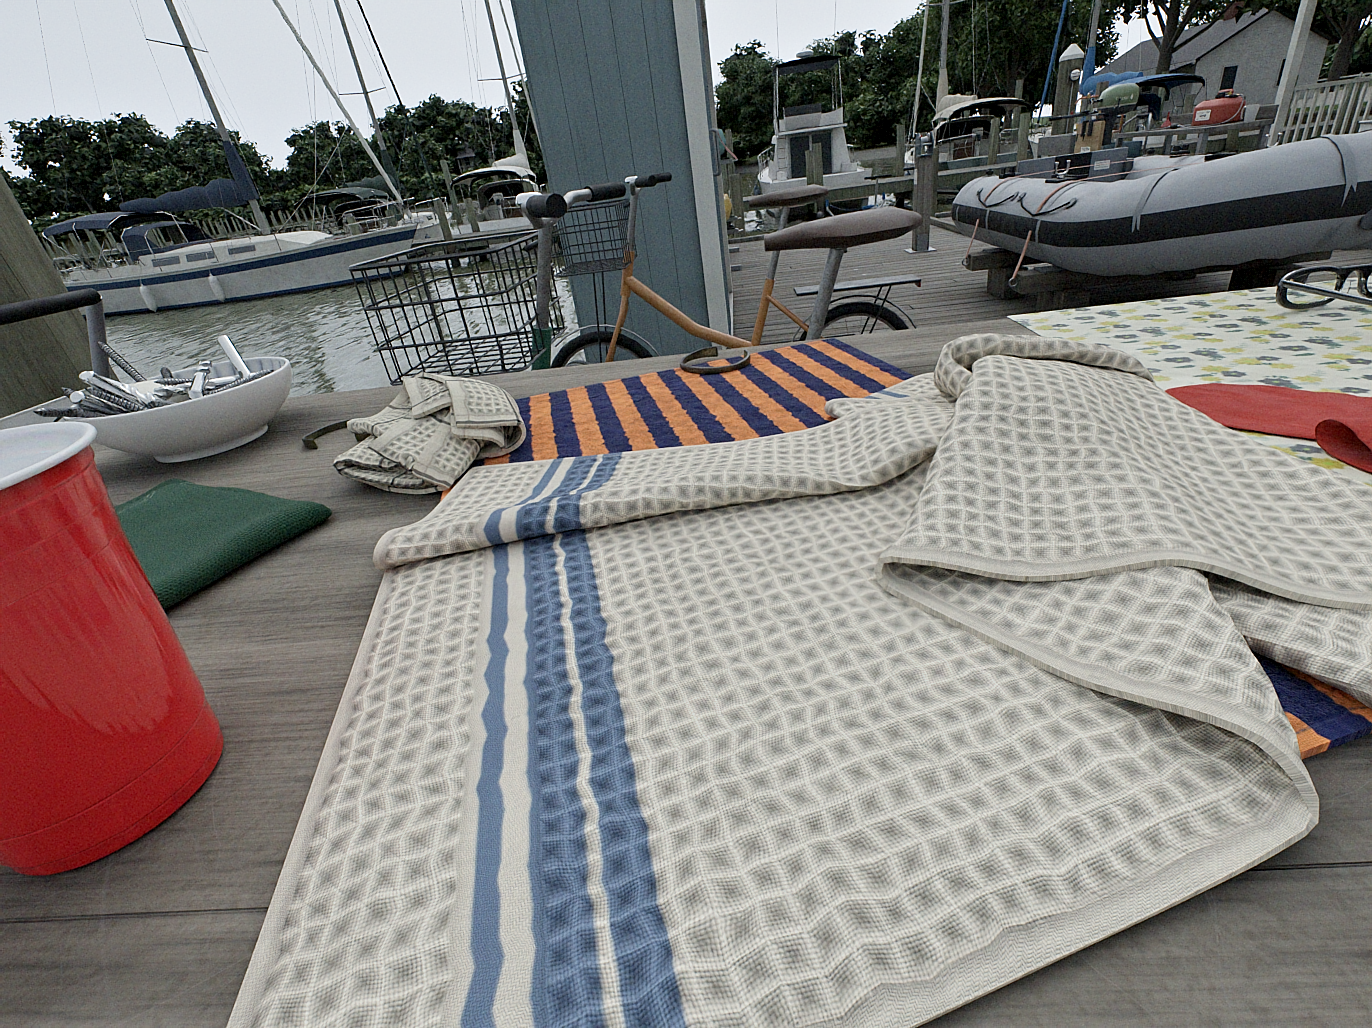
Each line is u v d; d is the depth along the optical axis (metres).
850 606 0.253
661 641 0.248
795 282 5.705
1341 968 0.137
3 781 0.174
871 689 0.213
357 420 0.468
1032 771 0.179
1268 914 0.148
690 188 2.892
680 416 0.479
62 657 0.176
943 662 0.220
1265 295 0.586
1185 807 0.165
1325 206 2.313
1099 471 0.275
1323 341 0.465
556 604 0.278
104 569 0.187
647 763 0.198
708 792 0.186
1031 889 0.153
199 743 0.218
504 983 0.147
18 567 0.164
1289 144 2.416
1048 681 0.207
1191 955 0.142
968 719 0.198
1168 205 2.601
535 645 0.255
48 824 0.184
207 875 0.190
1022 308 3.976
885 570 0.261
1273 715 0.170
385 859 0.179
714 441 0.428
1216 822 0.161
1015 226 3.593
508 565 0.312
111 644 0.187
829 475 0.331
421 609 0.287
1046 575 0.240
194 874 0.190
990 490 0.277
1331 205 2.306
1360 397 0.372
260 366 0.621
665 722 0.211
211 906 0.181
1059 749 0.185
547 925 0.158
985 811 0.170
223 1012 0.156
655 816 0.181
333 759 0.218
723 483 0.328
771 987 0.142
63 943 0.176
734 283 6.042
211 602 0.329
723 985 0.143
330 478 0.463
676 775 0.192
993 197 3.982
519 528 0.321
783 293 5.325
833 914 0.152
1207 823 0.161
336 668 0.269
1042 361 0.358
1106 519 0.252
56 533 0.172
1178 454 0.301
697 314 3.158
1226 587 0.229
